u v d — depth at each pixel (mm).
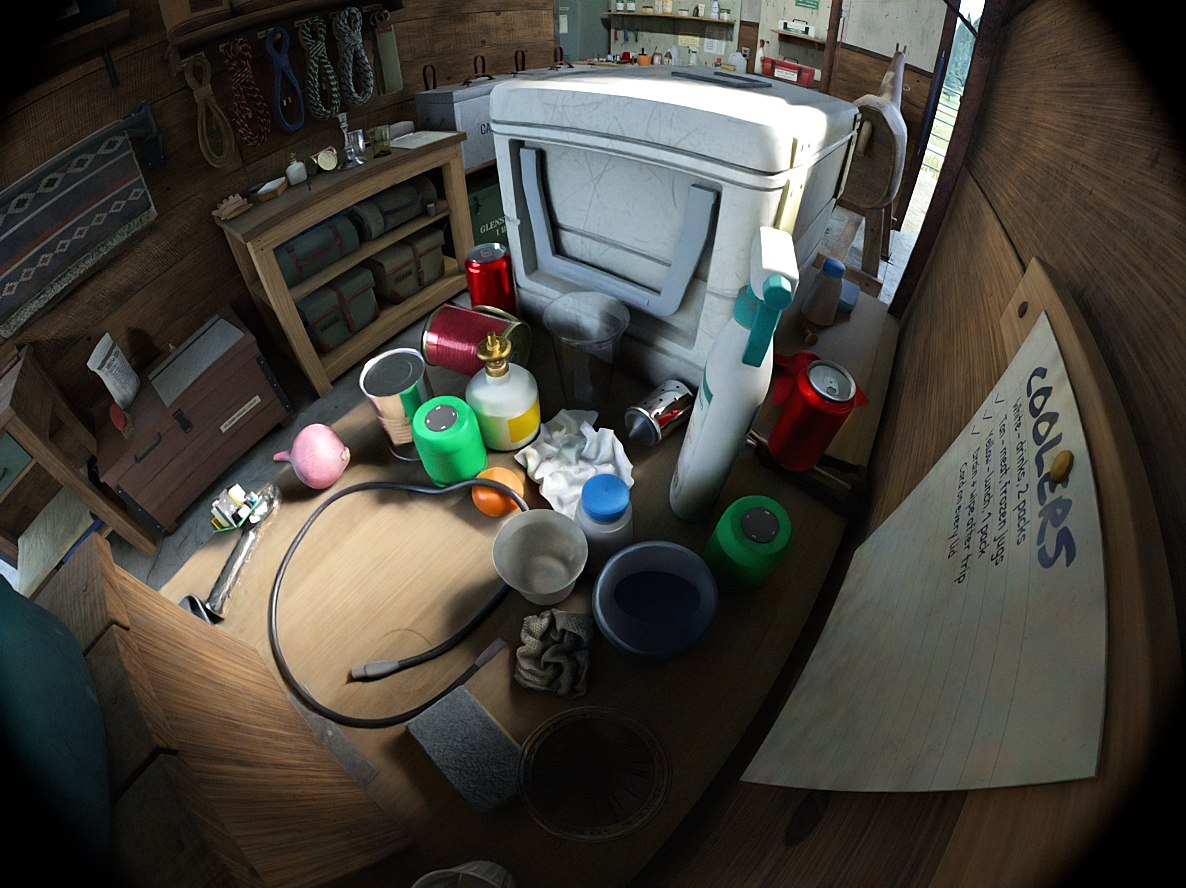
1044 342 117
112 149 619
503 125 424
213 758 147
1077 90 118
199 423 1212
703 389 352
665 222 423
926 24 1659
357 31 1167
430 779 292
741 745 338
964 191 465
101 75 562
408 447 495
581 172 439
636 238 460
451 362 557
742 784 262
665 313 483
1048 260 168
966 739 67
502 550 380
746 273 395
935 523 175
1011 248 240
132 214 784
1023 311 147
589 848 257
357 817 221
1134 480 53
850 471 490
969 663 88
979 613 98
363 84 1378
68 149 501
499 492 447
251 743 197
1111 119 86
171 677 171
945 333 398
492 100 410
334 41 1237
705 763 306
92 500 879
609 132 364
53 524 867
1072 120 130
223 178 1231
